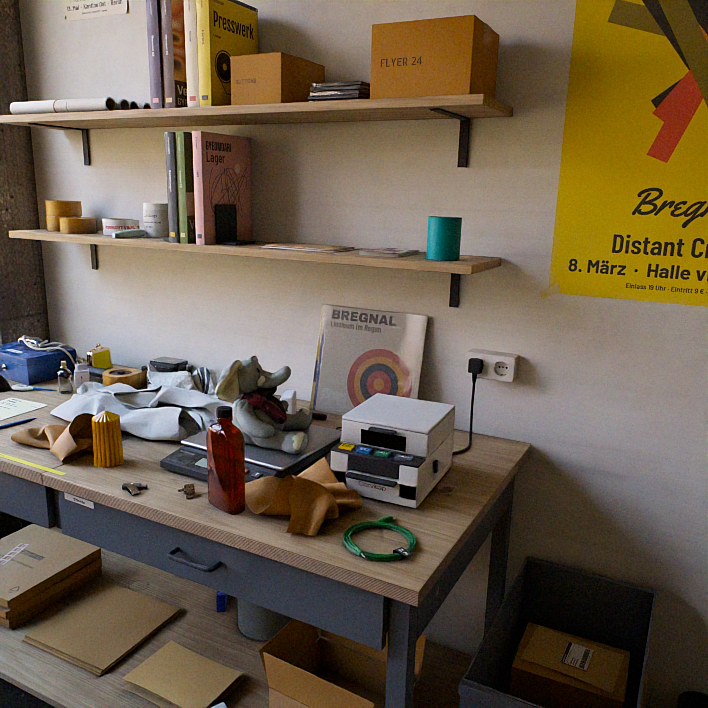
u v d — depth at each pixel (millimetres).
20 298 2454
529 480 1785
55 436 1641
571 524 1756
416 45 1462
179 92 1803
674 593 1667
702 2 1388
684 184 1471
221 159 1852
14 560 2194
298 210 1947
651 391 1593
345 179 1856
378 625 1166
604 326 1613
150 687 1733
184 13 1717
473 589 1935
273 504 1283
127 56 2125
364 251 1655
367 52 1750
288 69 1651
